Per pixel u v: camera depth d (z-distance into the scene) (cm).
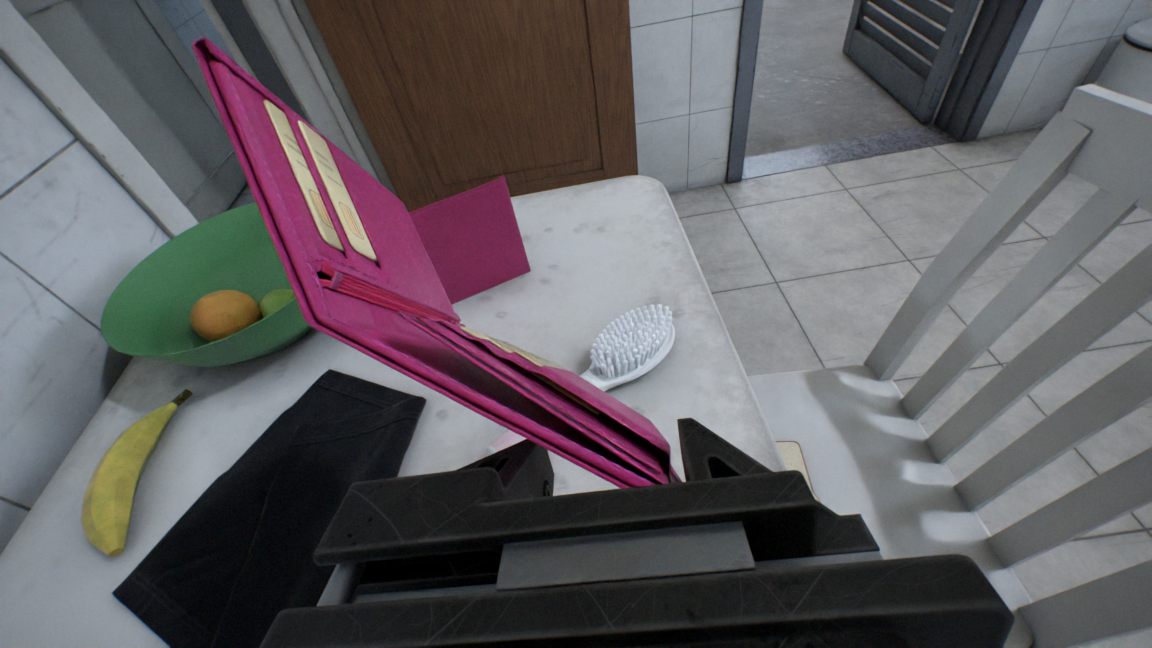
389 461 42.1
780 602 6.4
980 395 56.5
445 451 44.0
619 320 51.7
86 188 59.9
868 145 189.8
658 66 154.1
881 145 188.5
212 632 36.0
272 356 55.8
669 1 141.2
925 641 6.3
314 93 140.3
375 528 8.9
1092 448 102.8
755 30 147.9
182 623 36.8
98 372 57.7
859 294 140.4
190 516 42.8
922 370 121.1
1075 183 158.5
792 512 7.7
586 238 62.0
